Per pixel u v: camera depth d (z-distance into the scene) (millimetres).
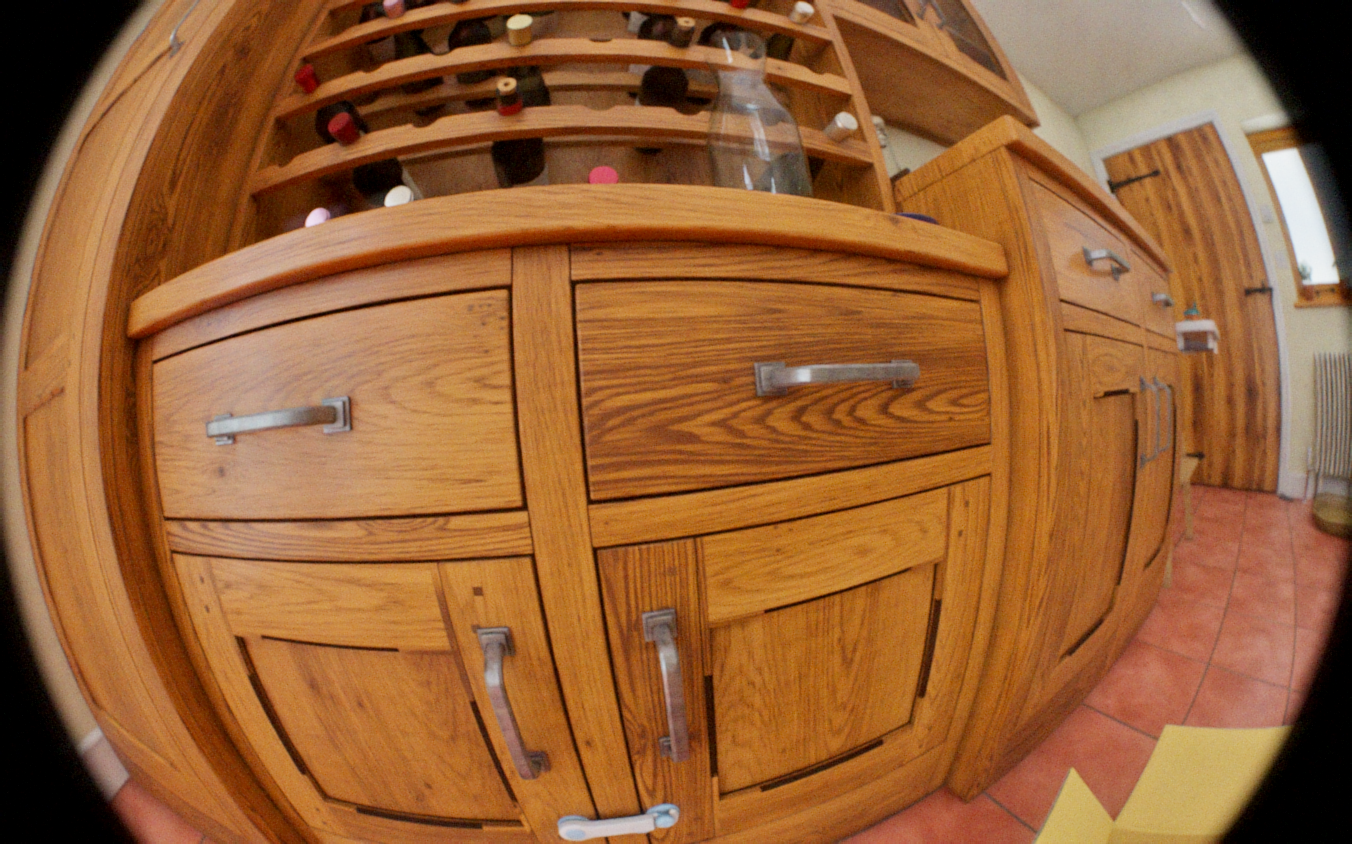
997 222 347
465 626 257
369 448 240
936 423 344
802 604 326
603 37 570
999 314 367
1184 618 421
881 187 493
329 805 212
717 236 281
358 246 213
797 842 339
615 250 275
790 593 313
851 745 352
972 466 358
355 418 237
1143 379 393
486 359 258
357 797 230
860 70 749
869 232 298
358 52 434
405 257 237
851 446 321
